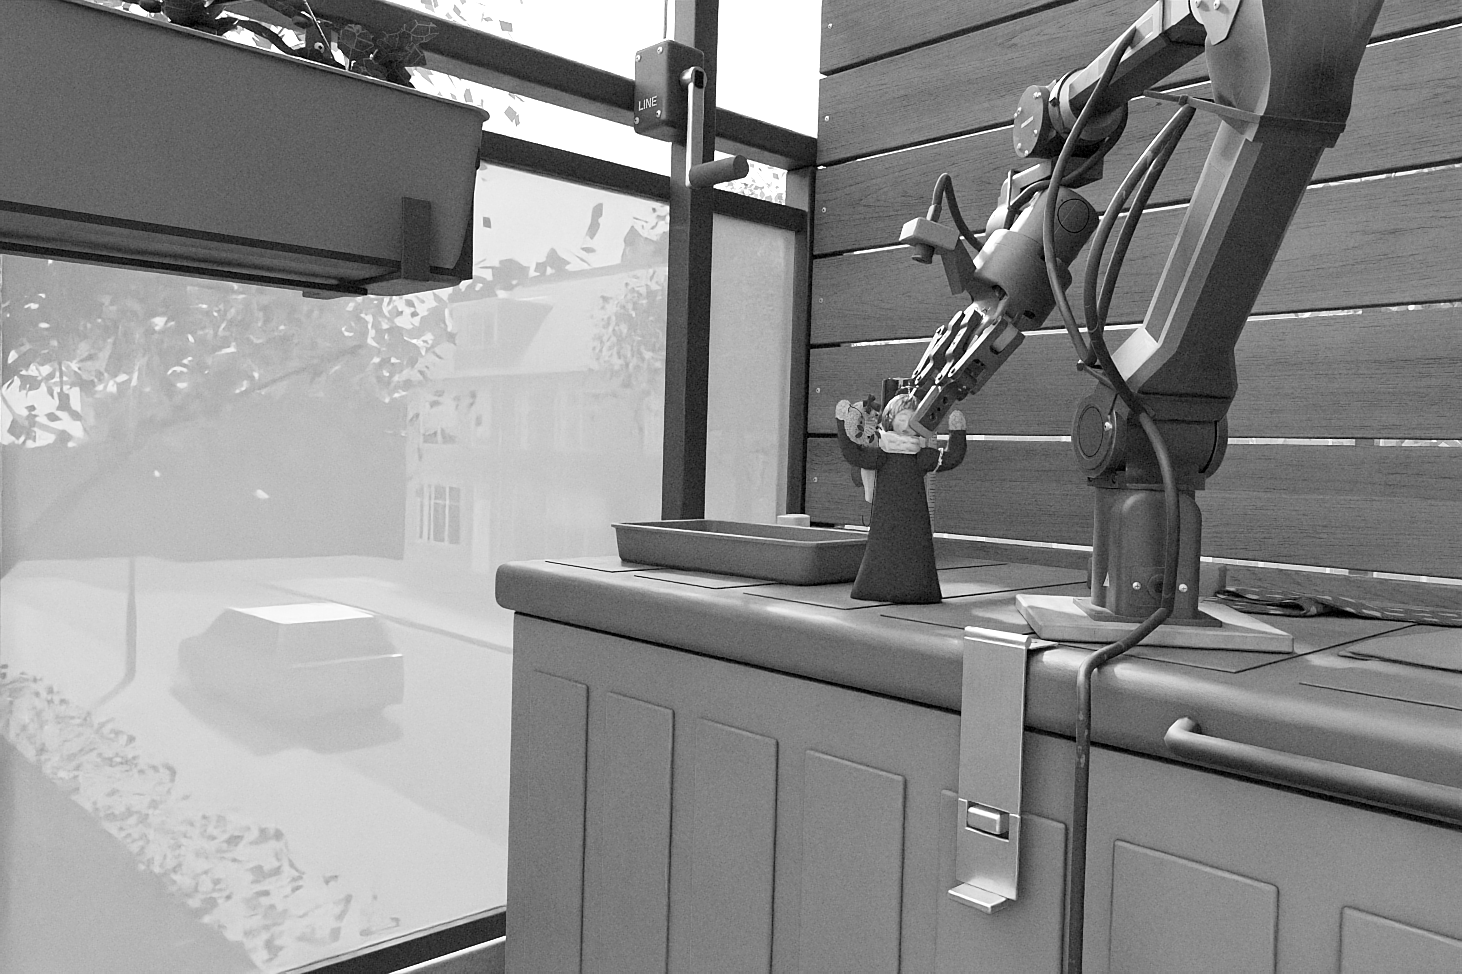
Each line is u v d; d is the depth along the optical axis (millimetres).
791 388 1599
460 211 995
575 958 1027
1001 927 699
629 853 969
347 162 921
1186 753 563
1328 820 566
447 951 1244
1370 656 687
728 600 881
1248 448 1143
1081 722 617
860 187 1512
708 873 896
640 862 958
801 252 1584
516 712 1105
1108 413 738
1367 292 1064
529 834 1082
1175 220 1197
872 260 1497
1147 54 750
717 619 875
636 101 1331
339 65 984
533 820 1077
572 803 1030
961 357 879
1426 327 1029
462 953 1318
